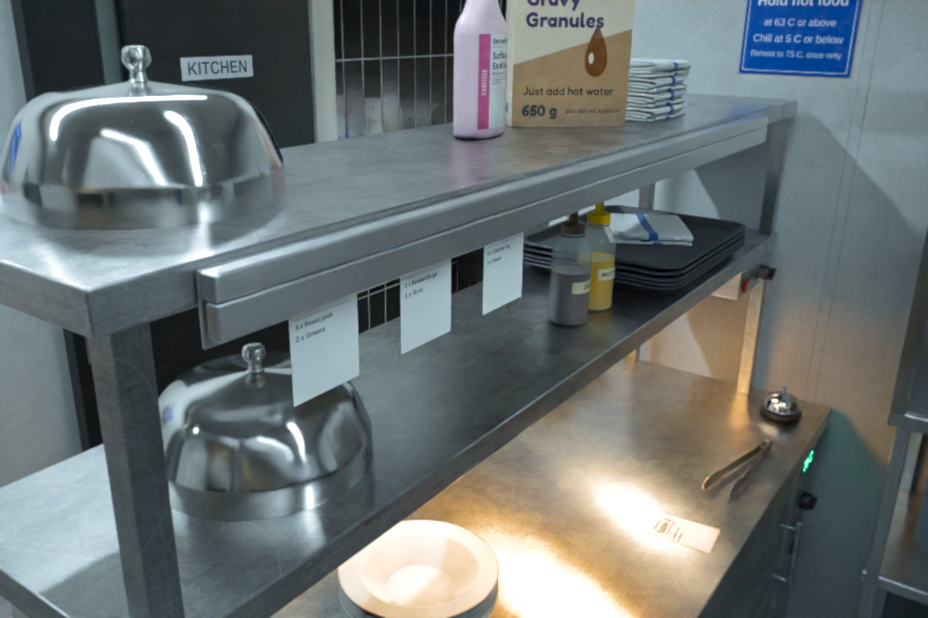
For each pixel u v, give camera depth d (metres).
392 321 1.326
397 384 1.099
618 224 1.707
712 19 1.919
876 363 1.912
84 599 0.688
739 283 1.733
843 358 1.952
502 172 0.918
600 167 1.021
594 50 1.275
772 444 1.782
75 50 1.999
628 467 1.683
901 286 1.837
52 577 0.714
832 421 2.007
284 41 2.555
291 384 0.856
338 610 1.268
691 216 1.799
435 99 3.404
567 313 1.305
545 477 1.643
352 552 0.798
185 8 2.235
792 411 1.875
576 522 1.497
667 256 1.546
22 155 0.660
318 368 0.694
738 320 2.077
